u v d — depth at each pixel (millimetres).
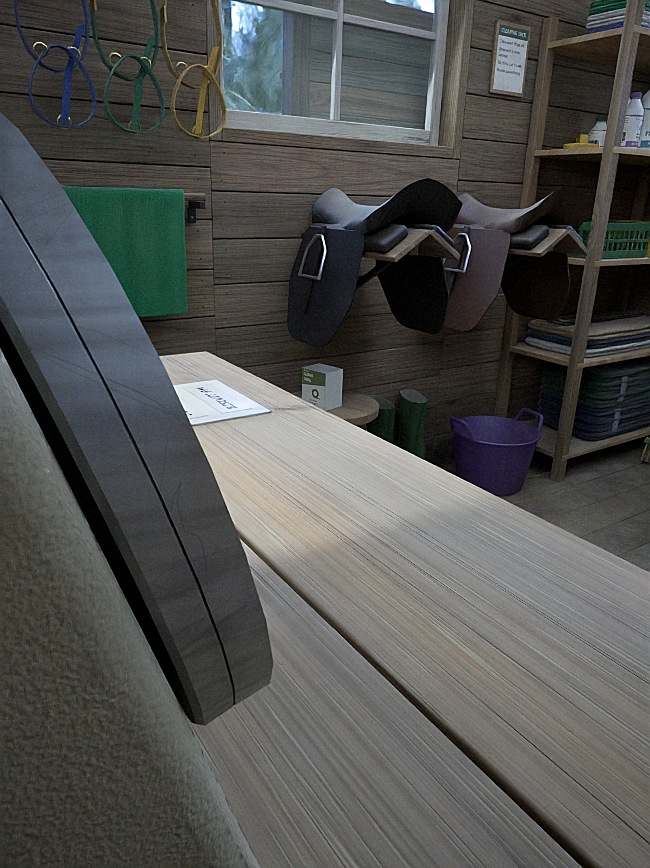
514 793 201
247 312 2062
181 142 1794
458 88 2247
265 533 349
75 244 102
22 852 94
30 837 94
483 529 360
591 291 2382
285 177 1994
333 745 216
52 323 97
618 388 2724
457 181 2371
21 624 87
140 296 1771
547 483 2630
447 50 2260
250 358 2118
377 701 235
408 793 199
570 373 2502
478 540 348
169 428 102
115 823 102
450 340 2592
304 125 2059
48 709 92
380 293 2330
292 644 264
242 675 130
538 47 2387
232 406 548
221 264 1965
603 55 2439
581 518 2346
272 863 177
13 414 84
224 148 1864
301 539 344
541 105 2420
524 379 2921
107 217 1664
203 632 114
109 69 1588
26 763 92
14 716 89
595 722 228
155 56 1619
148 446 101
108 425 98
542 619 284
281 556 327
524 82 2384
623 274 3055
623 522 2326
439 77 2282
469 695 239
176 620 109
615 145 2212
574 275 2893
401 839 185
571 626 279
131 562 102
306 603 291
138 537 101
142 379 100
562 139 2597
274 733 220
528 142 2488
